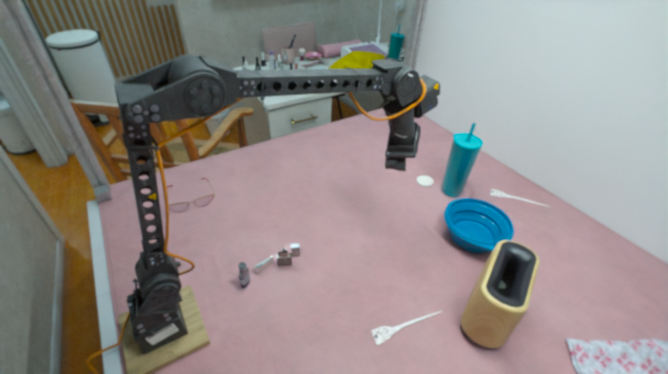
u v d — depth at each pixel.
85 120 1.420
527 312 0.816
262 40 2.894
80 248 1.961
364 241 0.975
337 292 0.846
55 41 2.593
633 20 0.842
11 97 2.184
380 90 0.680
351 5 2.882
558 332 0.780
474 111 1.318
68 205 2.227
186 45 2.644
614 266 0.926
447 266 0.914
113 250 0.931
